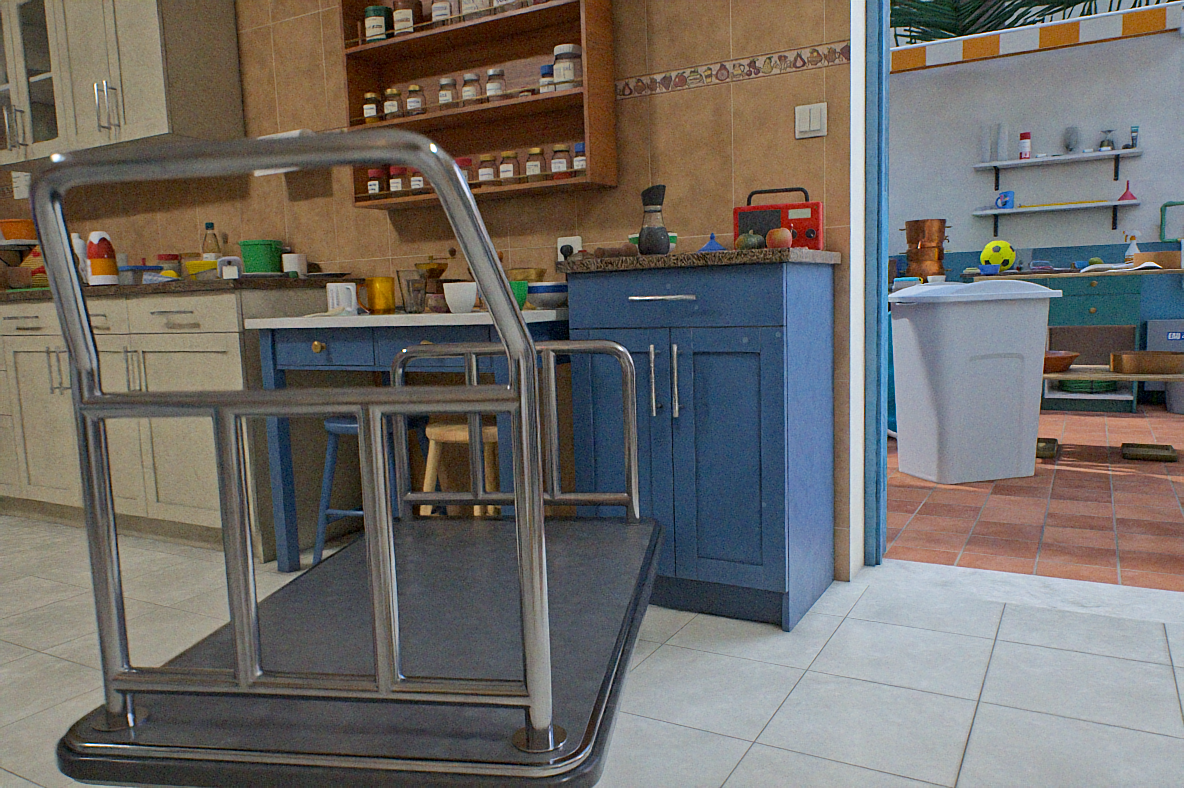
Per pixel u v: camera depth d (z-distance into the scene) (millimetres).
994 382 3461
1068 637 1945
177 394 1000
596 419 2200
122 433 2980
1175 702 1632
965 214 5887
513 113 2639
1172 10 4914
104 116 3183
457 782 937
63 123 3311
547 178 2659
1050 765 1435
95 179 877
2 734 1668
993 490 3341
